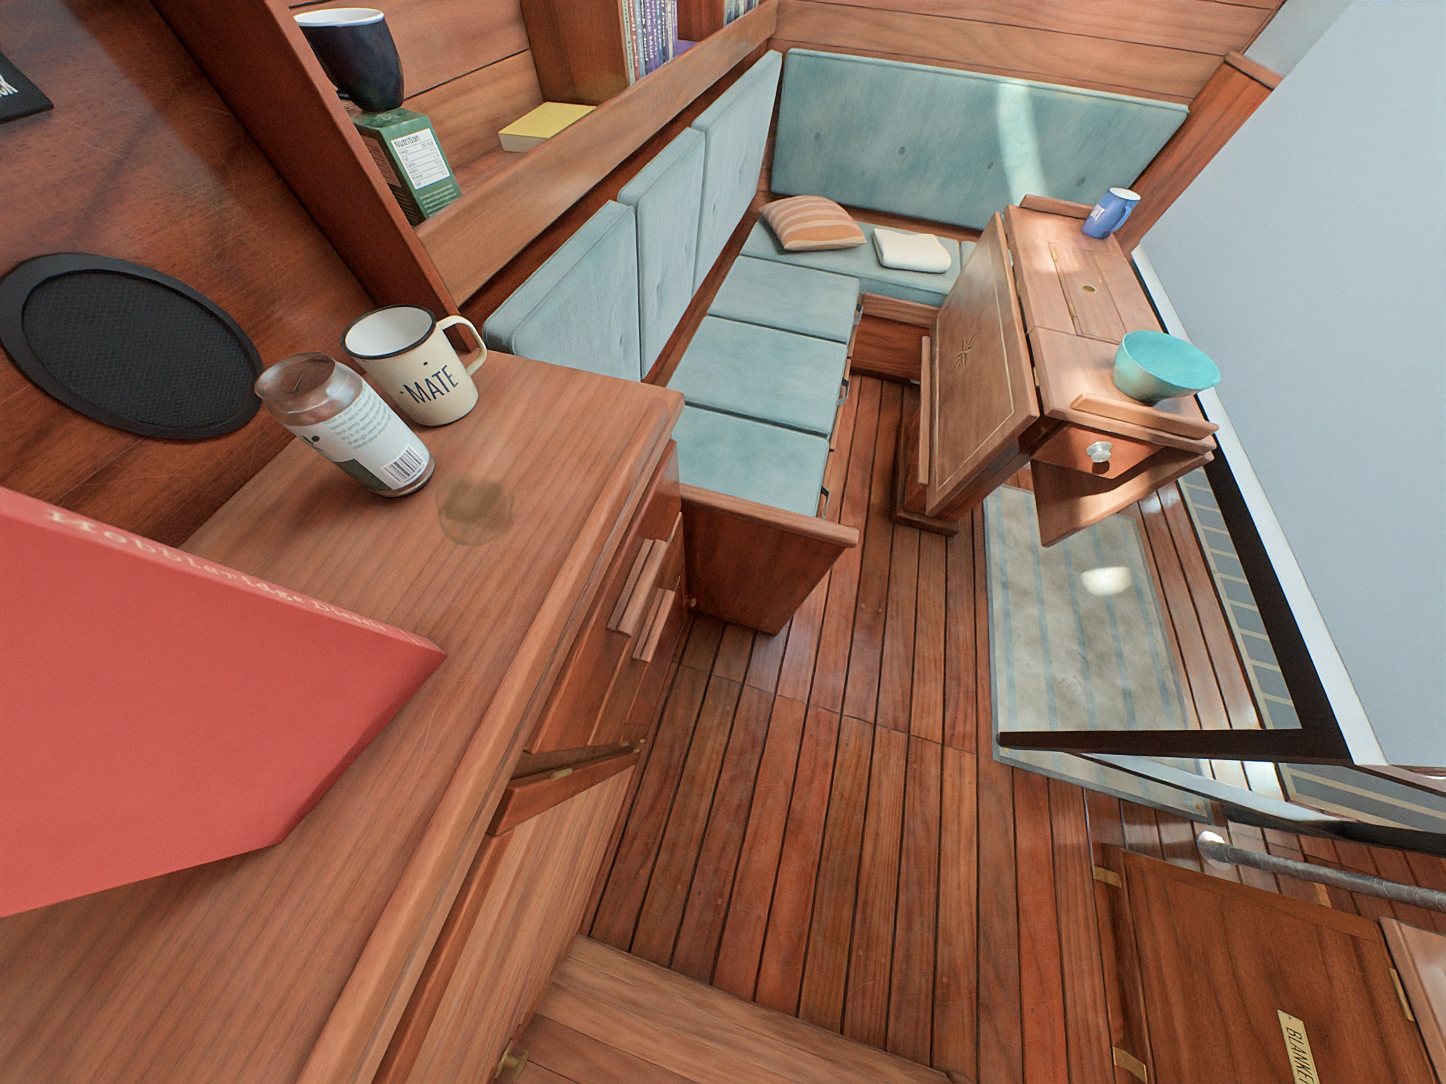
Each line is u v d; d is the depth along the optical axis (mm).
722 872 921
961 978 838
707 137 879
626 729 665
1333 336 581
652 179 710
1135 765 854
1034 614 1253
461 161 581
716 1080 591
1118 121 1190
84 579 114
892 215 1644
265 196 311
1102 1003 821
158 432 289
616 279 677
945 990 828
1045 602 1275
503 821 282
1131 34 1089
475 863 269
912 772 1033
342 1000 178
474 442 386
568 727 366
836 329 1235
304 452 375
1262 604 590
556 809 413
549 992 659
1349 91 642
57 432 248
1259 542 616
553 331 548
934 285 1388
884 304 1452
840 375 1135
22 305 220
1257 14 1001
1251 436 657
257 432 352
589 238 591
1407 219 531
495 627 298
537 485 363
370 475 311
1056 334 755
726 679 1142
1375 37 624
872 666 1165
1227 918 706
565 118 631
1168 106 1140
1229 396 711
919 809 992
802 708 1104
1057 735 884
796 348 1180
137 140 244
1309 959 600
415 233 378
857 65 1255
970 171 1409
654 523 469
